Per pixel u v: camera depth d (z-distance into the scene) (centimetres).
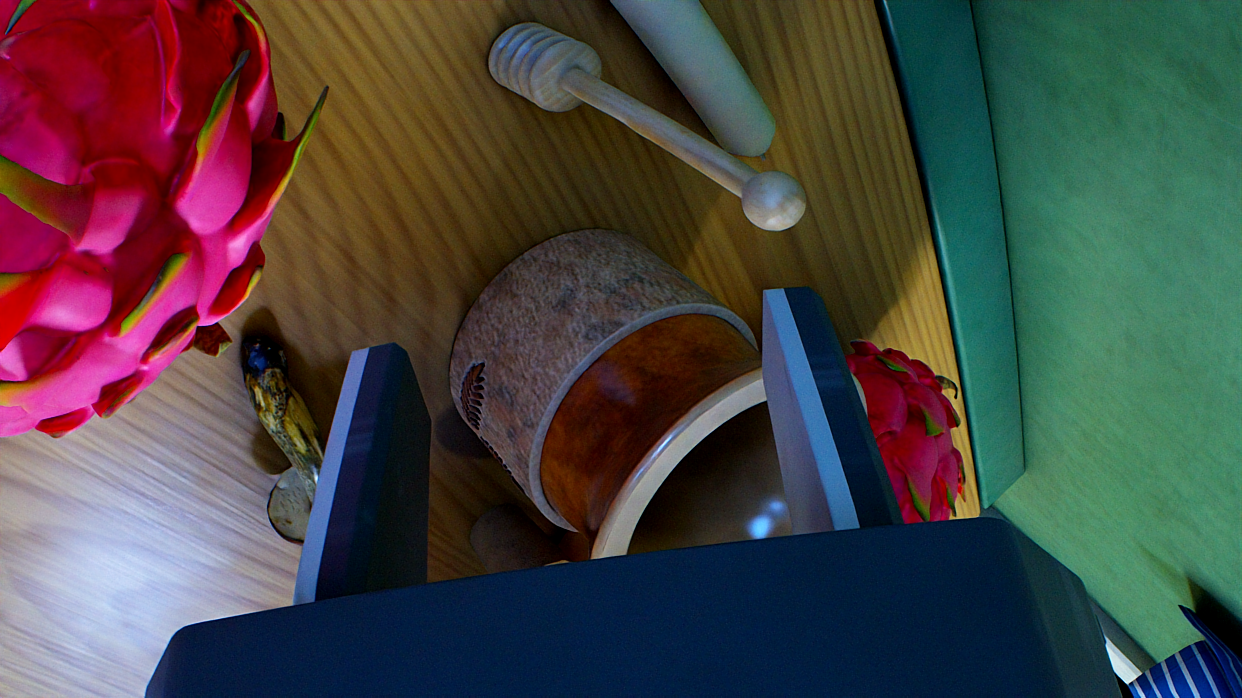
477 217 24.4
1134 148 28.5
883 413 34.3
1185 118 24.8
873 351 37.6
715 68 22.8
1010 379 53.4
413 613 9.4
